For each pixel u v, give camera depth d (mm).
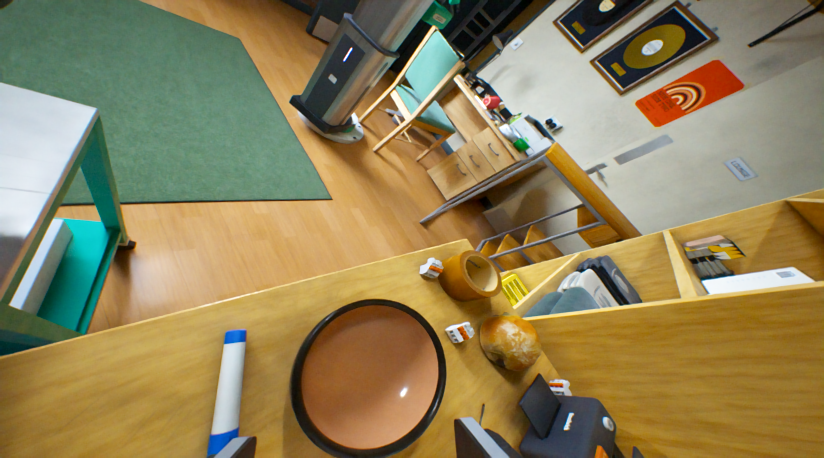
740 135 1519
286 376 228
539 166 2241
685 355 378
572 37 2012
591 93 2024
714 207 1646
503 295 501
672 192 1751
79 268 643
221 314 223
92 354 171
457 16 2953
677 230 999
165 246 947
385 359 263
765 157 1480
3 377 148
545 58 2161
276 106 1677
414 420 220
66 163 354
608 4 1844
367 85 1461
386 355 265
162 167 1076
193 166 1155
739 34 1535
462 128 2572
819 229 772
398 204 1913
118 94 1125
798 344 310
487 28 3209
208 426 185
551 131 2251
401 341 276
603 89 1974
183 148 1170
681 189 1721
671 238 840
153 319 197
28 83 954
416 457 256
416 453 258
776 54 1472
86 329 609
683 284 434
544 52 2156
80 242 668
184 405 183
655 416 419
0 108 344
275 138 1528
